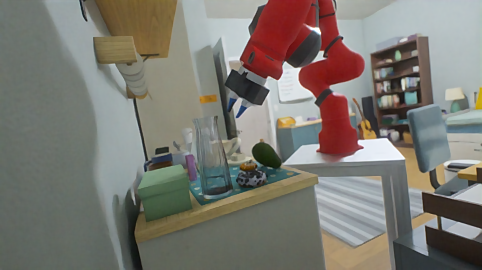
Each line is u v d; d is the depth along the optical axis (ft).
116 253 1.130
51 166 0.648
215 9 10.643
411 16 12.707
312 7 1.907
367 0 12.480
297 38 1.646
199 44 8.307
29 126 0.576
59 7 1.017
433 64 12.173
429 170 4.372
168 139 4.706
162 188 1.548
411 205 6.671
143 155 4.292
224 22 11.760
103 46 1.672
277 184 1.855
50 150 0.662
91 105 1.227
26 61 0.627
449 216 1.570
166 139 4.691
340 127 2.818
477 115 9.135
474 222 1.446
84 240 0.774
